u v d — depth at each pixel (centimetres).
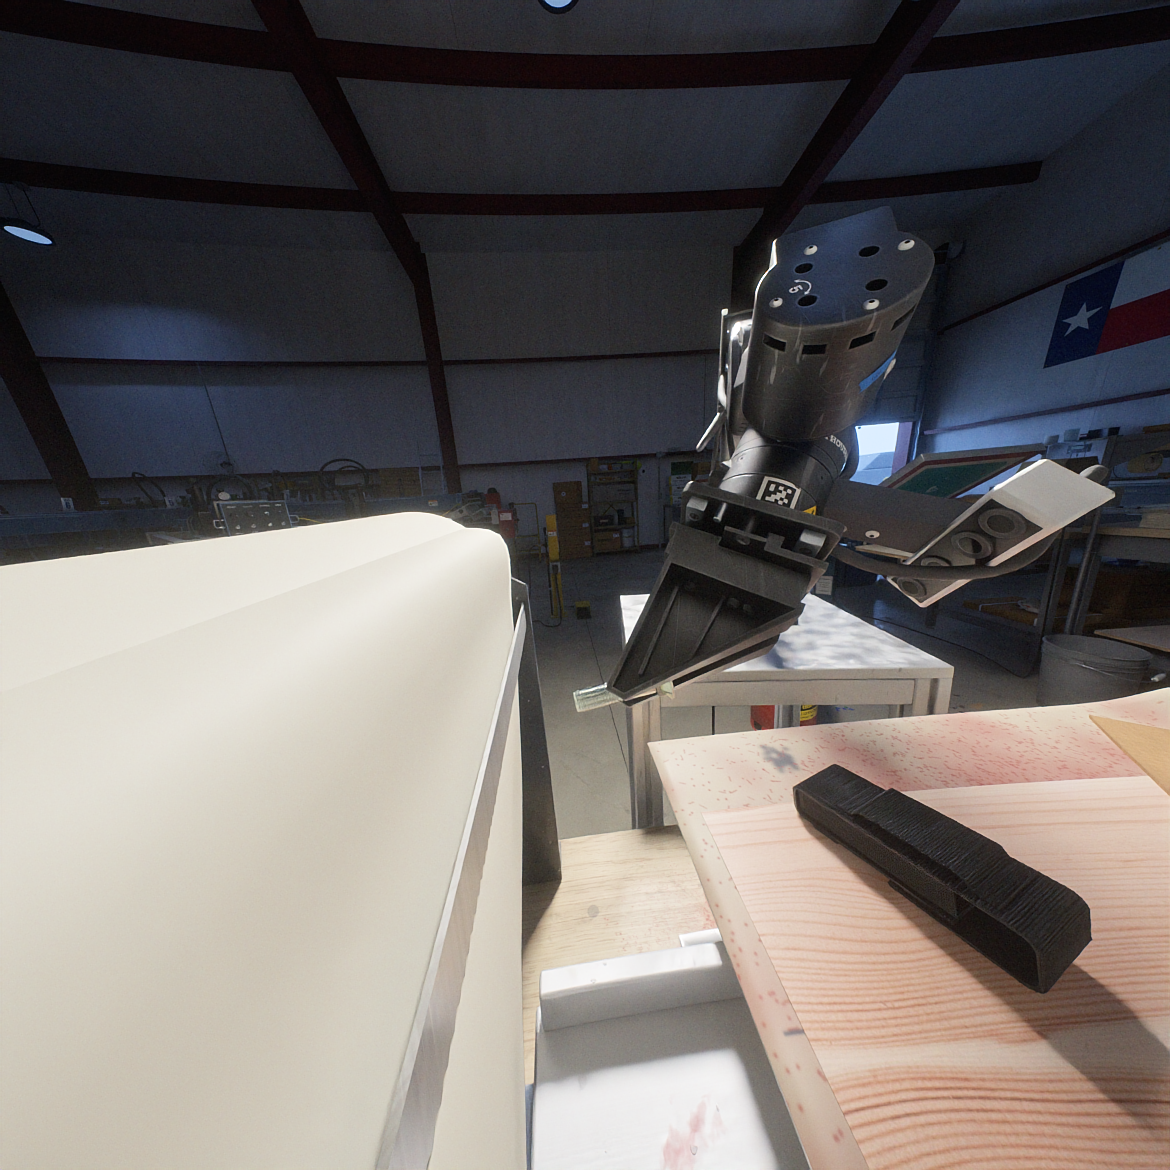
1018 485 16.8
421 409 704.2
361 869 8.4
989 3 426.0
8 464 673.2
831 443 21.8
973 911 22.7
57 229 609.6
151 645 7.4
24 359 627.9
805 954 21.5
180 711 6.1
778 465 21.2
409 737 11.1
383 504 295.7
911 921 22.9
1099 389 562.5
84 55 415.4
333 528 18.5
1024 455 176.6
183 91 438.5
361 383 686.6
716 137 507.5
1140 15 458.8
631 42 410.1
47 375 650.6
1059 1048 18.6
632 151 512.9
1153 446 209.6
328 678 8.4
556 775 184.1
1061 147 597.6
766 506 18.0
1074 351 567.5
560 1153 18.7
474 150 497.3
